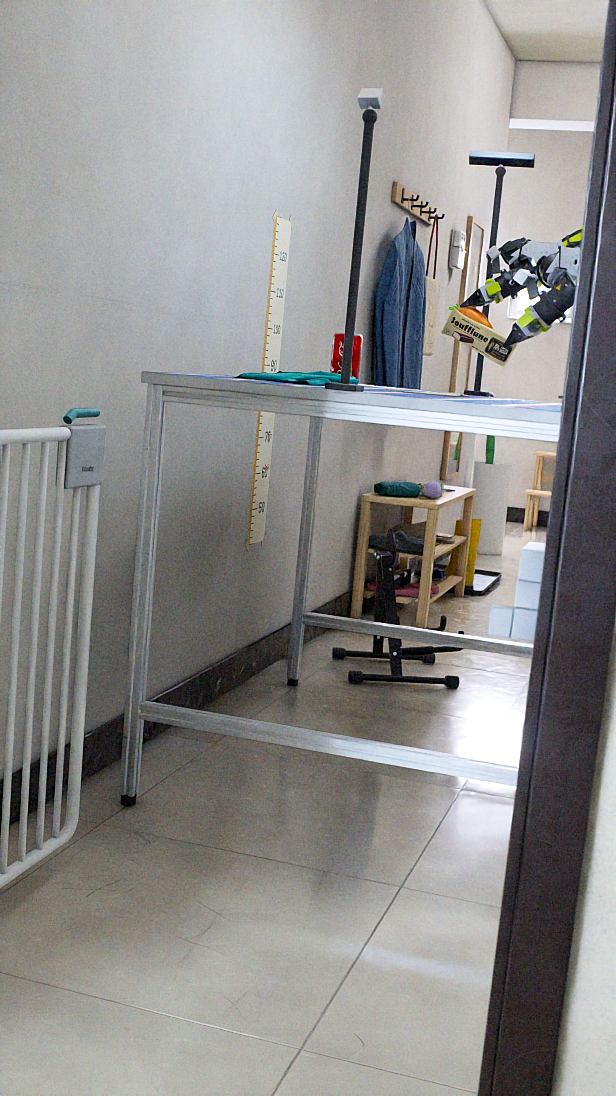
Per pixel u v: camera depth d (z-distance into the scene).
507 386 8.242
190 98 2.739
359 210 2.274
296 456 3.818
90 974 1.837
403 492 4.611
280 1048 1.685
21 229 2.149
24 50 2.080
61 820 2.423
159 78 2.580
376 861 2.365
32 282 2.207
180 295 2.830
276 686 3.574
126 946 1.935
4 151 2.065
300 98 3.426
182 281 2.830
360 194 2.271
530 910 1.000
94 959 1.884
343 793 2.727
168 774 2.745
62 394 2.366
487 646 3.422
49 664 2.048
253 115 3.110
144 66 2.507
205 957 1.923
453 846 2.476
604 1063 1.009
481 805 2.730
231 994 1.818
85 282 2.394
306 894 2.188
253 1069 1.628
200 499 3.110
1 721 2.306
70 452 2.003
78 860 2.242
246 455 3.389
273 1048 1.683
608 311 0.928
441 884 2.285
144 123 2.542
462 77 5.375
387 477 5.003
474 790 2.826
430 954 2.002
